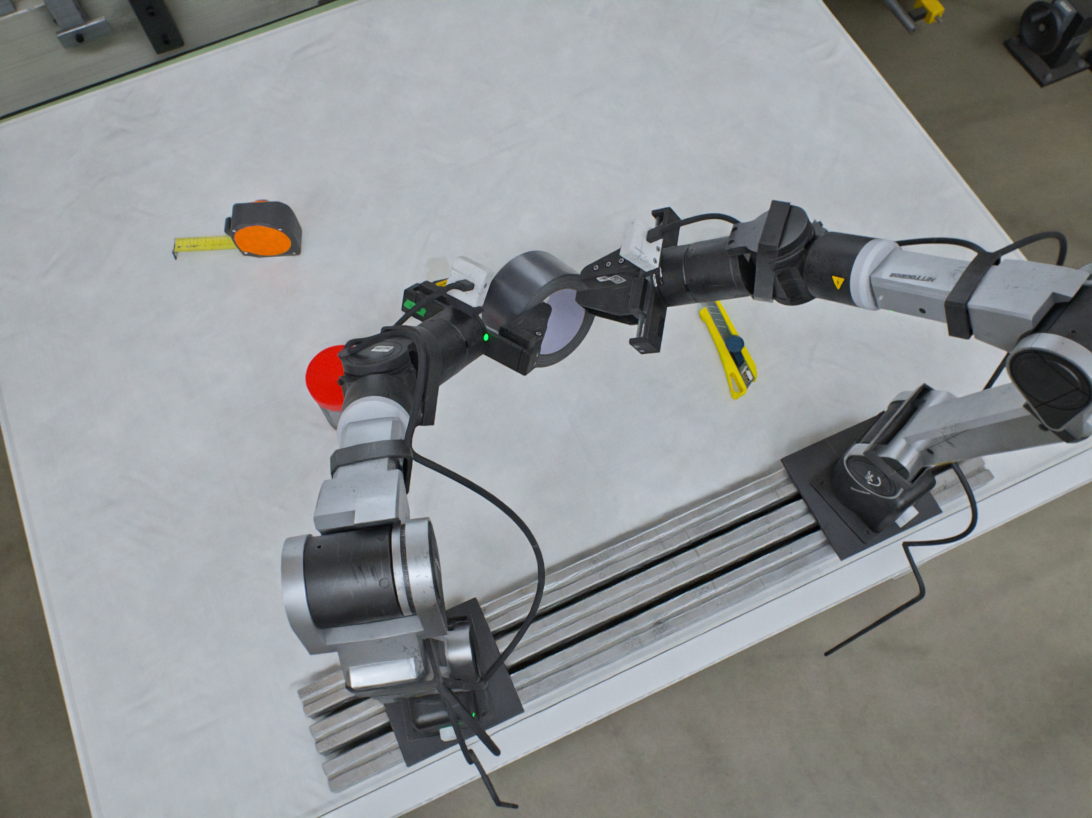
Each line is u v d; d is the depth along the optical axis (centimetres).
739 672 175.4
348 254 121.5
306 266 120.9
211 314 118.4
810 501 102.7
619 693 98.8
